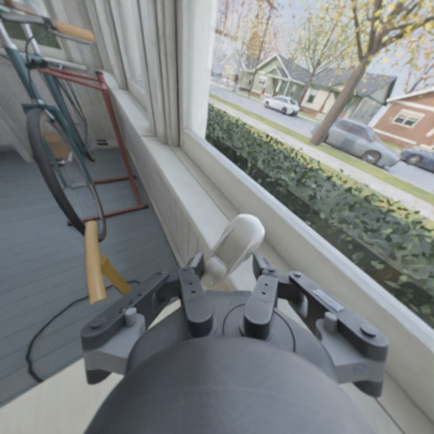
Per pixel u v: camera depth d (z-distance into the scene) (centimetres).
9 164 139.9
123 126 174.7
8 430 15.2
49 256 91.3
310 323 8.7
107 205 129.0
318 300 8.0
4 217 102.9
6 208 107.9
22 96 136.2
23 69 55.7
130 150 183.0
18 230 98.6
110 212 120.8
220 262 13.9
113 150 197.2
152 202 131.4
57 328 70.2
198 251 57.9
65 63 133.1
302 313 9.5
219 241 13.7
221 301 8.1
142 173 147.9
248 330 5.9
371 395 5.8
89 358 6.0
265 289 8.2
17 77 128.6
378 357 5.6
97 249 38.9
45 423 15.8
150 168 97.6
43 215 110.0
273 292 8.0
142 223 123.1
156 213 129.8
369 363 5.7
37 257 89.6
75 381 18.1
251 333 5.8
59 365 62.6
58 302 76.9
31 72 130.6
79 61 139.6
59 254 93.3
